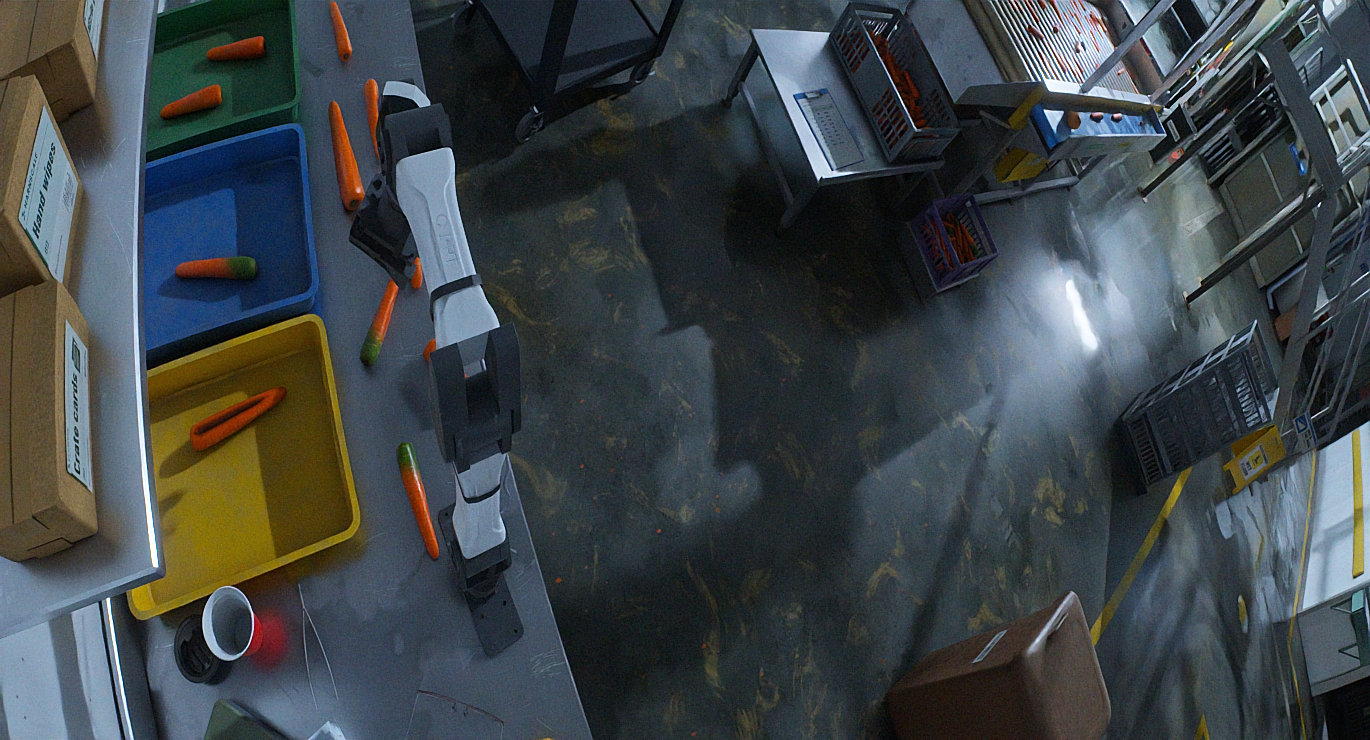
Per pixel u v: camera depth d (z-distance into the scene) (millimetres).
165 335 789
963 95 2548
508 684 894
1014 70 2560
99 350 363
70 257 360
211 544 744
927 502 2589
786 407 2416
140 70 439
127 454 357
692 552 2054
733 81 2731
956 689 1839
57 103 367
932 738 1977
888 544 2423
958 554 2577
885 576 2366
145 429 377
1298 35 7059
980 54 2636
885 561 2389
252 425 826
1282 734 3829
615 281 2262
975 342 3103
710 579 2050
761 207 2710
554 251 2190
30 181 283
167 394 763
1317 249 3821
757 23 3166
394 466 920
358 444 903
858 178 2512
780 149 2895
